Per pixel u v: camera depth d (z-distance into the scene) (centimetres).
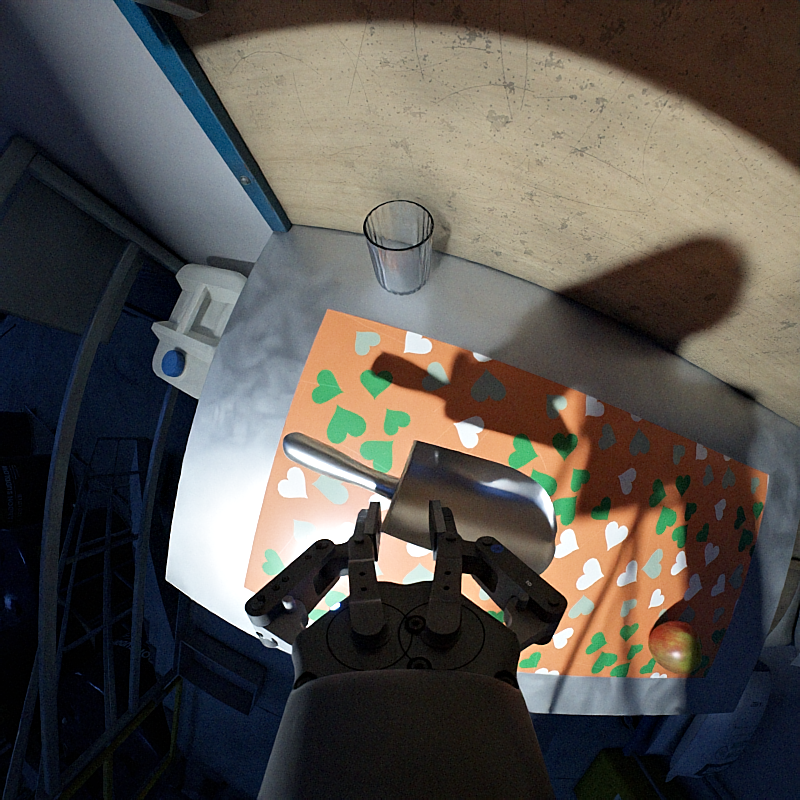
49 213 32.0
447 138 16.5
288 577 10.5
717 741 44.2
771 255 10.9
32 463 332.7
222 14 8.5
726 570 24.3
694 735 50.5
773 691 48.0
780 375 19.8
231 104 15.5
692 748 48.2
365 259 33.7
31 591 185.2
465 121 14.5
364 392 31.4
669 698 21.9
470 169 19.0
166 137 22.1
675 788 52.9
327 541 13.3
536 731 32.0
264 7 8.3
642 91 7.9
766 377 21.7
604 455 28.8
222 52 10.9
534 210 20.7
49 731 31.6
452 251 32.1
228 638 104.4
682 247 15.5
